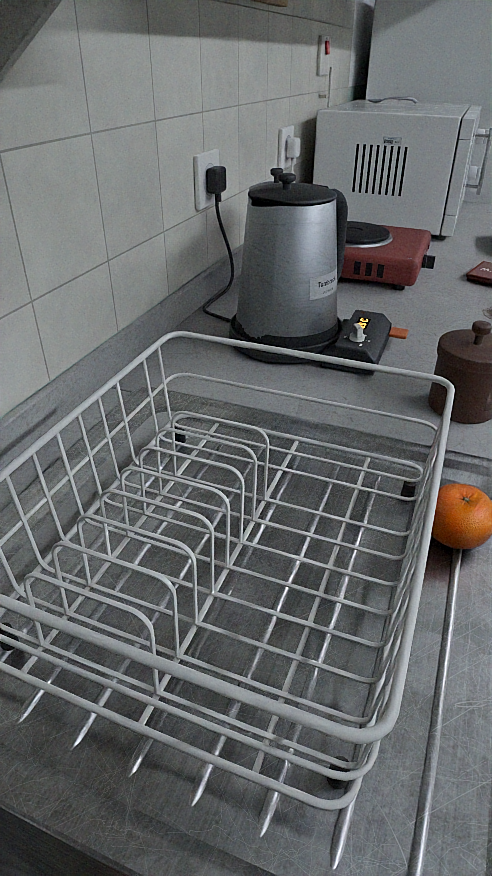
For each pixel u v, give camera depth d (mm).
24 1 381
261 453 621
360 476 552
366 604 451
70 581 471
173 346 836
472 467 589
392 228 1164
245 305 773
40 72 526
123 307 762
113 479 578
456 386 640
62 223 608
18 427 595
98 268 689
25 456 411
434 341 849
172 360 798
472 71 1520
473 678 395
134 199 728
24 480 577
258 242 703
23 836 338
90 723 369
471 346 637
